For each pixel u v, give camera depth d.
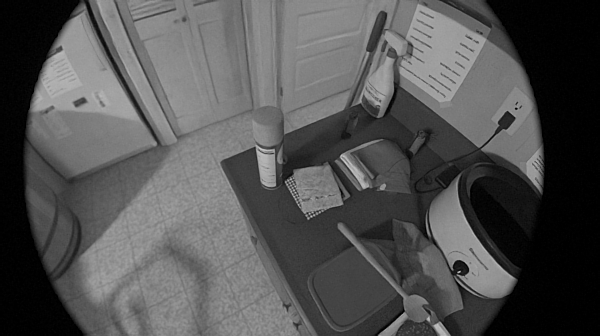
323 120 0.778
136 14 1.179
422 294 0.440
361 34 1.909
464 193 0.416
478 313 0.422
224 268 1.338
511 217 0.471
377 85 0.714
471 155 0.590
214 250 1.400
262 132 0.438
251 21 1.515
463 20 0.477
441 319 0.416
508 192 0.460
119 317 1.141
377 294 0.410
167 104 1.689
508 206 0.473
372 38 0.695
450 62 0.558
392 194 0.608
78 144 1.427
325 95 2.262
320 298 0.408
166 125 1.767
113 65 1.312
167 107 1.707
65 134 1.326
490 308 0.424
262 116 0.440
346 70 2.166
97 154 1.564
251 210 0.576
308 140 0.722
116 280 1.264
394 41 0.606
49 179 1.486
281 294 0.937
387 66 0.665
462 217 0.409
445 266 0.449
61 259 1.193
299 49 1.700
